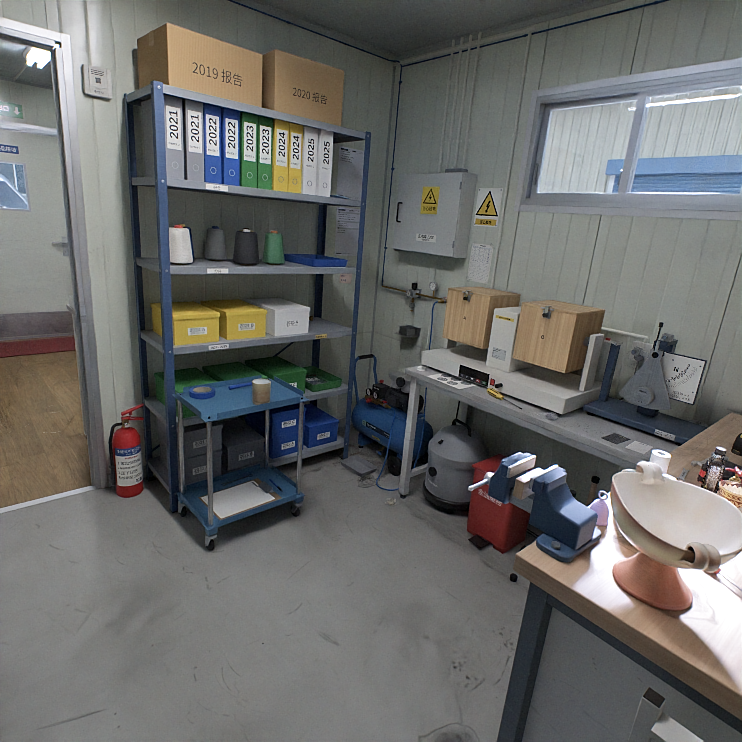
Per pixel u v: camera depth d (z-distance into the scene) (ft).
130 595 6.174
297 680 5.229
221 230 8.043
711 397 6.503
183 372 8.389
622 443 5.861
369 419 10.109
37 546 6.899
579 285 7.660
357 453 10.458
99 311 7.656
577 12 7.141
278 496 7.804
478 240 8.982
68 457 9.328
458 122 8.978
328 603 6.311
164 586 6.366
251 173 7.383
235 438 8.763
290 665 5.396
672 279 6.670
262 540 7.421
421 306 10.282
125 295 7.838
